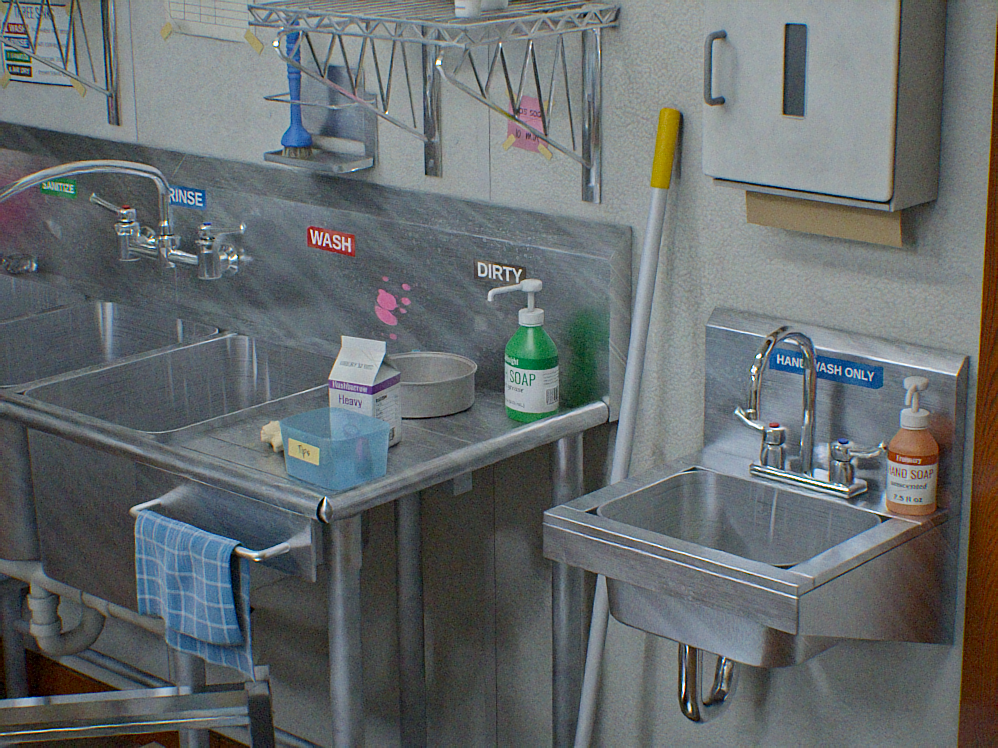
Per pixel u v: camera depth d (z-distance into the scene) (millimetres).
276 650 3568
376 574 3351
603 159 2850
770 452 2671
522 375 2835
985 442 2525
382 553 3330
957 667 2640
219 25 3316
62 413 2853
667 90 2752
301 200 3214
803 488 2642
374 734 3440
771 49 2493
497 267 2961
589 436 2977
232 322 3349
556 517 2557
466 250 2996
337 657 2614
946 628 2613
